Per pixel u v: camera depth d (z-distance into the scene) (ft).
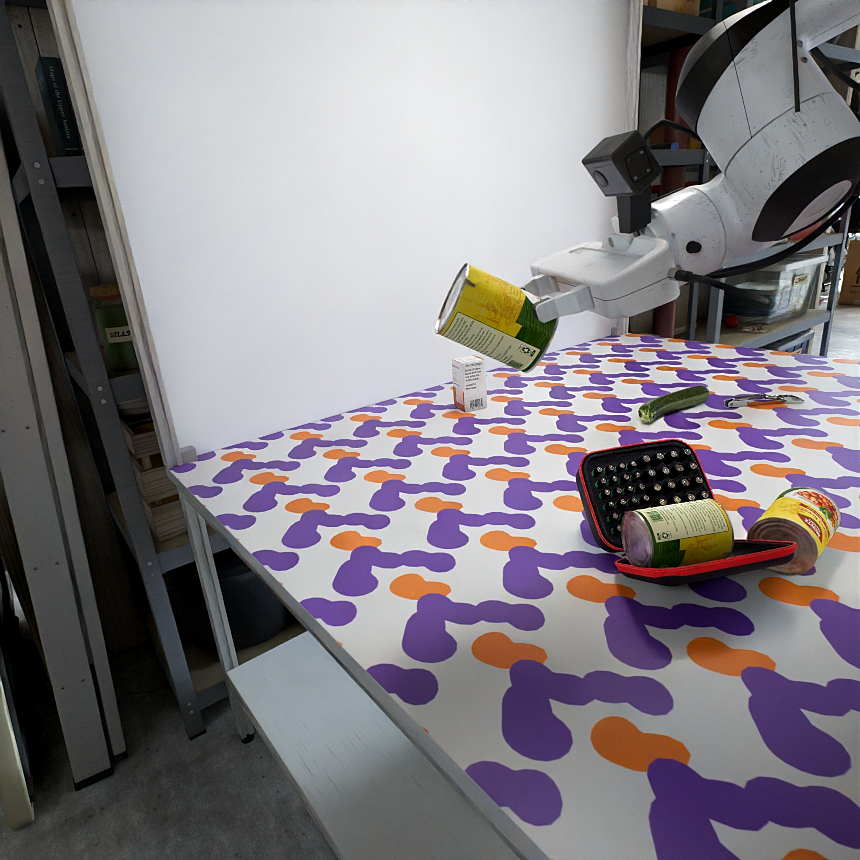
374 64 4.146
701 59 1.635
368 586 2.440
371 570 2.549
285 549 2.770
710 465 3.265
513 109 4.994
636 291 1.632
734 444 3.508
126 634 5.770
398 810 3.275
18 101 3.179
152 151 3.440
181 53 3.413
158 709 5.098
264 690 4.202
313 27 3.832
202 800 4.248
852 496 2.826
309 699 4.090
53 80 3.515
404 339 4.862
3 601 6.542
